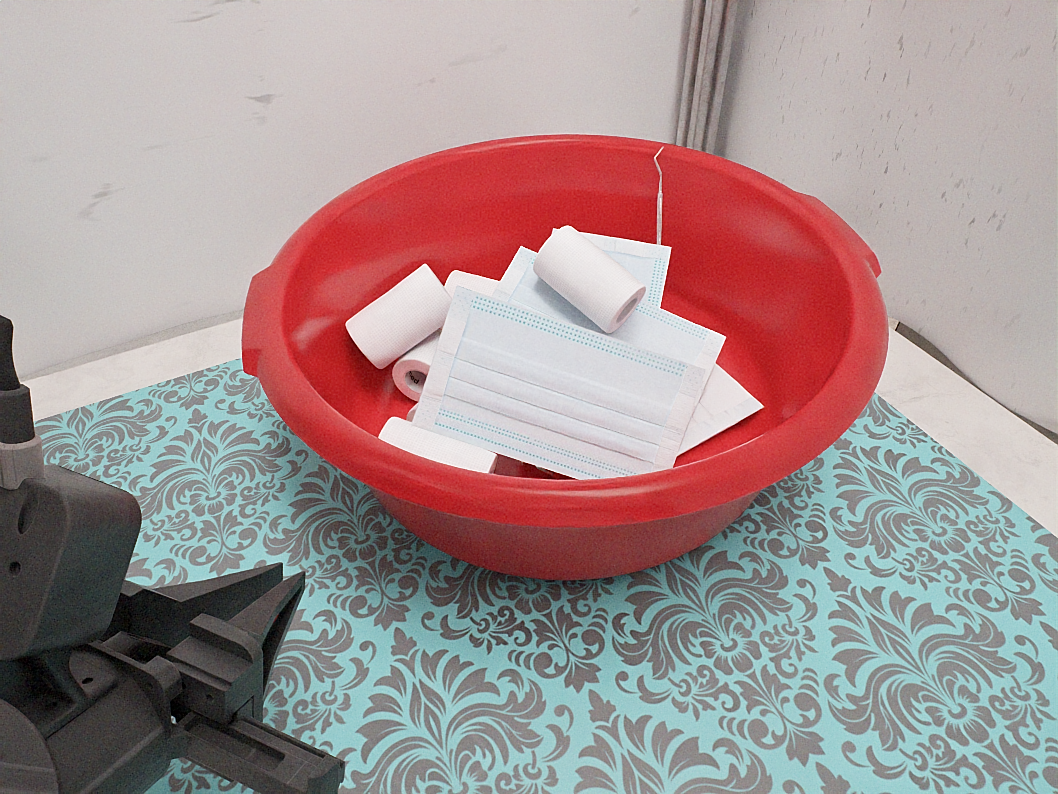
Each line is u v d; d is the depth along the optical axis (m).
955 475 0.486
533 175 0.590
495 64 0.620
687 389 0.464
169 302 0.625
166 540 0.469
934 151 0.523
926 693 0.380
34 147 0.503
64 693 0.209
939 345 0.581
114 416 0.556
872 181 0.586
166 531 0.474
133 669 0.230
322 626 0.420
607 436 0.462
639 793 0.349
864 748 0.361
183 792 0.356
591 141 0.574
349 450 0.337
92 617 0.199
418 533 0.430
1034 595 0.419
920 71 0.516
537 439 0.461
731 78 0.708
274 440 0.532
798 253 0.489
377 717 0.380
